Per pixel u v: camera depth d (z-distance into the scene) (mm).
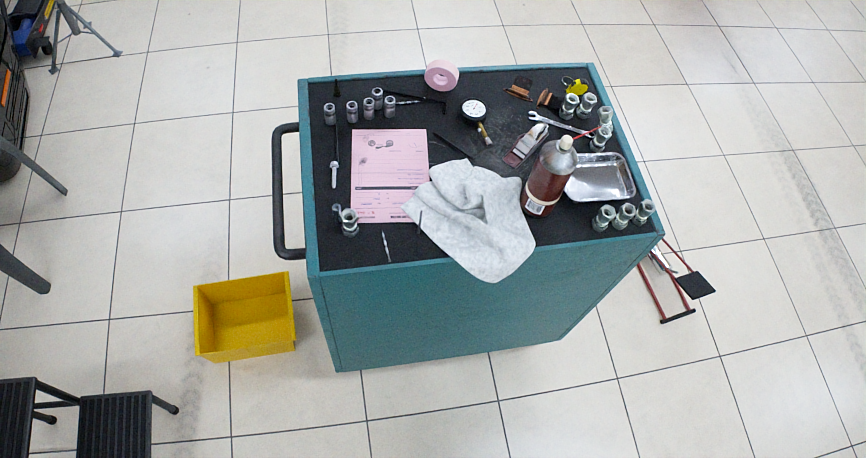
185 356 1595
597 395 1647
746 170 2158
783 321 1823
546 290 1156
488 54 2342
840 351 1780
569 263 1038
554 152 853
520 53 2364
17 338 1557
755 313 1831
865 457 1593
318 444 1509
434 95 1121
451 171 1004
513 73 1174
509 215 987
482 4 2511
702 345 1755
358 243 939
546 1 2570
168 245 1771
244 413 1531
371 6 2438
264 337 1646
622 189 1042
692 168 2132
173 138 1988
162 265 1733
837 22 2807
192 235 1797
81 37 2223
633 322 1779
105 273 1698
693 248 1943
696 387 1681
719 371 1713
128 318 1633
